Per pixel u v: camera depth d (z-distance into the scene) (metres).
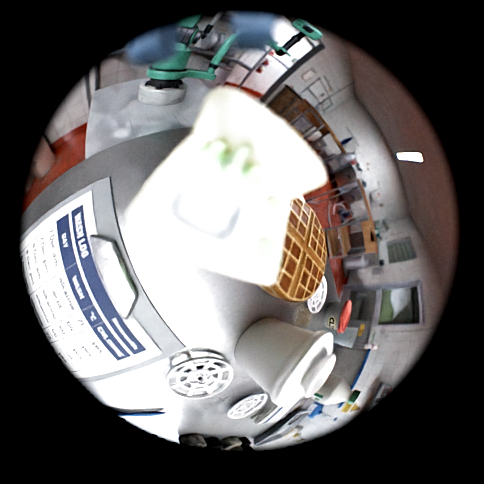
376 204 2.940
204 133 0.059
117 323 0.070
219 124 0.053
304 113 1.110
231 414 0.071
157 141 0.135
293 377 0.059
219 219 0.070
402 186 1.843
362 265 2.108
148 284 0.105
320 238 0.225
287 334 0.113
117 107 0.125
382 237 2.548
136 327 0.081
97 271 0.073
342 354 0.250
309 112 1.084
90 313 0.054
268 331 0.129
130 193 0.110
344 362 0.212
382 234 2.633
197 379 0.086
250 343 0.122
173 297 0.116
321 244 0.223
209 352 0.115
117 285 0.077
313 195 2.251
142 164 0.121
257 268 0.065
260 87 2.295
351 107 1.885
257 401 0.104
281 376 0.063
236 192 0.070
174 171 0.053
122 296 0.077
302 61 0.699
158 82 0.133
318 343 0.082
